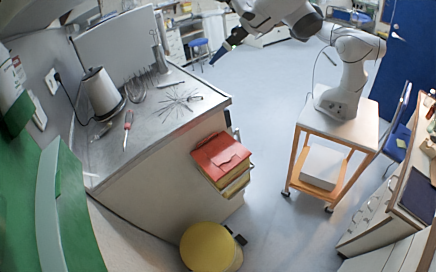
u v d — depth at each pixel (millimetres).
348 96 718
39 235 80
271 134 1779
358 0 4525
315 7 676
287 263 988
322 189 1131
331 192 1112
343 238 944
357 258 747
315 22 415
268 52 3291
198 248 688
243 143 1702
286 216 1223
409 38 1200
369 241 664
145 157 494
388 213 501
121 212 493
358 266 652
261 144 1692
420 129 766
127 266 314
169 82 782
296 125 788
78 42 446
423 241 333
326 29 684
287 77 2570
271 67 2806
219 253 683
